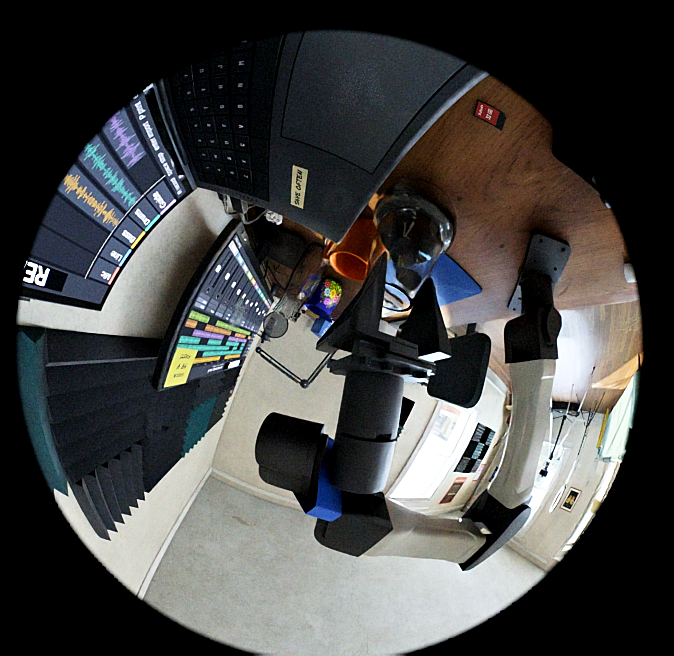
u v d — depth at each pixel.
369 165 0.076
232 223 0.228
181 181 0.102
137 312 0.220
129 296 0.184
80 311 0.076
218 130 0.052
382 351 0.124
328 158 0.080
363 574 0.732
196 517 0.770
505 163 0.052
